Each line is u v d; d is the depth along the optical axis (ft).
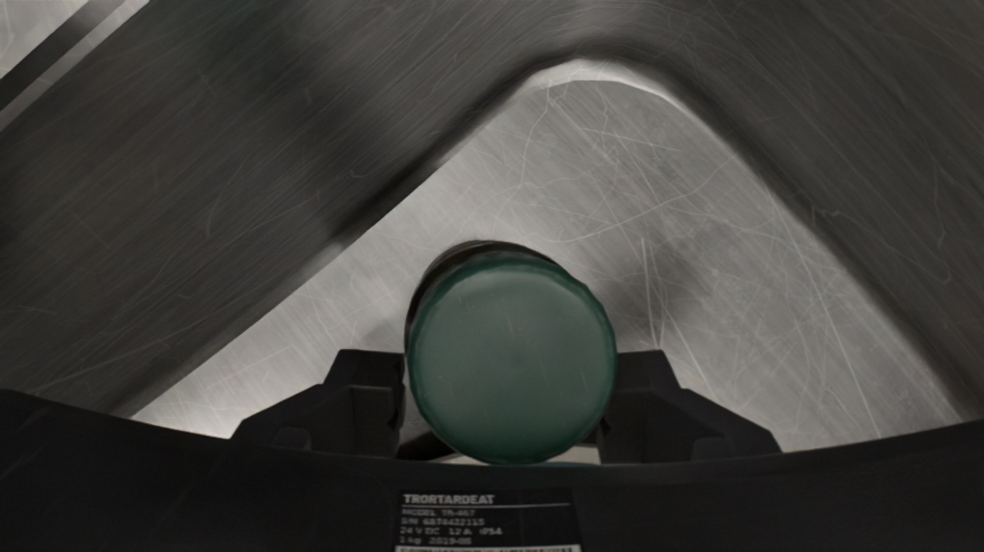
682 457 0.277
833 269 0.527
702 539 0.169
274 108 0.344
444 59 0.479
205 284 0.507
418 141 0.616
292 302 0.669
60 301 0.349
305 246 0.633
